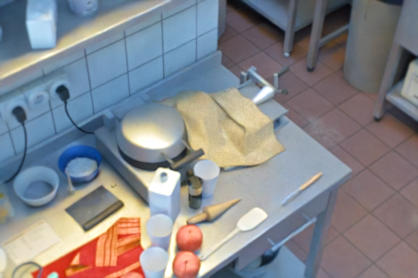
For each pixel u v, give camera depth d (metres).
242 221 2.156
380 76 3.770
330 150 3.570
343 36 4.208
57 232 2.123
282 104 3.792
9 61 1.721
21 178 2.198
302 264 2.865
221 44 4.127
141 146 2.126
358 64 3.773
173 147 2.145
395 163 3.521
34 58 1.731
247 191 2.251
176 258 1.986
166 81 2.515
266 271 2.837
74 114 2.325
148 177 2.157
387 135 3.653
